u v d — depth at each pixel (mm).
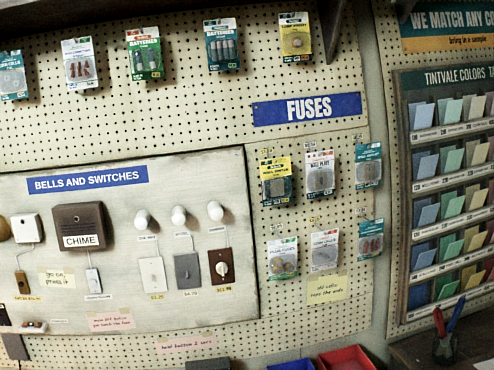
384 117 1006
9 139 960
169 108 971
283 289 997
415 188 951
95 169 952
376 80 1002
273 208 988
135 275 964
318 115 981
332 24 897
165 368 995
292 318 1001
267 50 974
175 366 996
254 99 977
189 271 962
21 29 887
